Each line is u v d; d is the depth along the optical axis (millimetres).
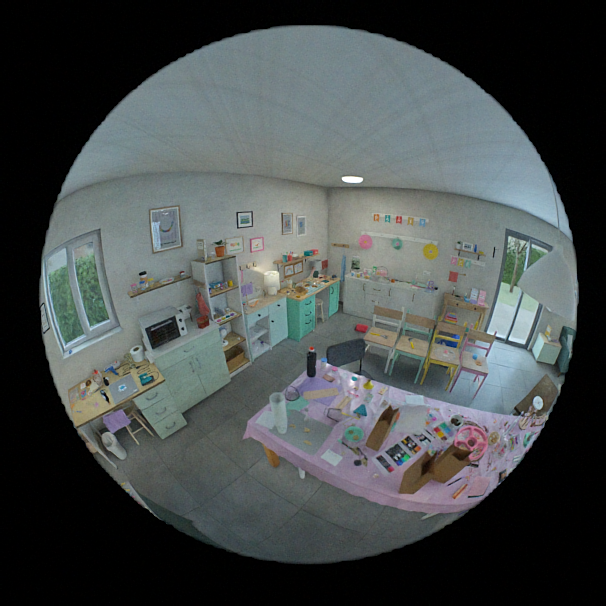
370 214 3842
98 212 1117
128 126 477
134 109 360
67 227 819
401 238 3635
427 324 2486
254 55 315
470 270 3048
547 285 374
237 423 1919
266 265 3205
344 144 1368
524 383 1830
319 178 3044
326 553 566
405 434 1072
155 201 1618
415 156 1406
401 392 1433
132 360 1600
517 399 1632
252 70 415
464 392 2106
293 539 750
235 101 643
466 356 2149
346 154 1648
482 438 845
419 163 1590
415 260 3622
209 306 2151
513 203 1882
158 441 1461
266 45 262
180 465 1283
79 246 1075
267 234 3074
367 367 2820
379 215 3732
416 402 1314
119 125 406
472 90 261
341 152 1595
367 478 822
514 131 329
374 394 1444
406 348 2448
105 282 1417
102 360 1351
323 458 973
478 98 294
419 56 211
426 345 2471
